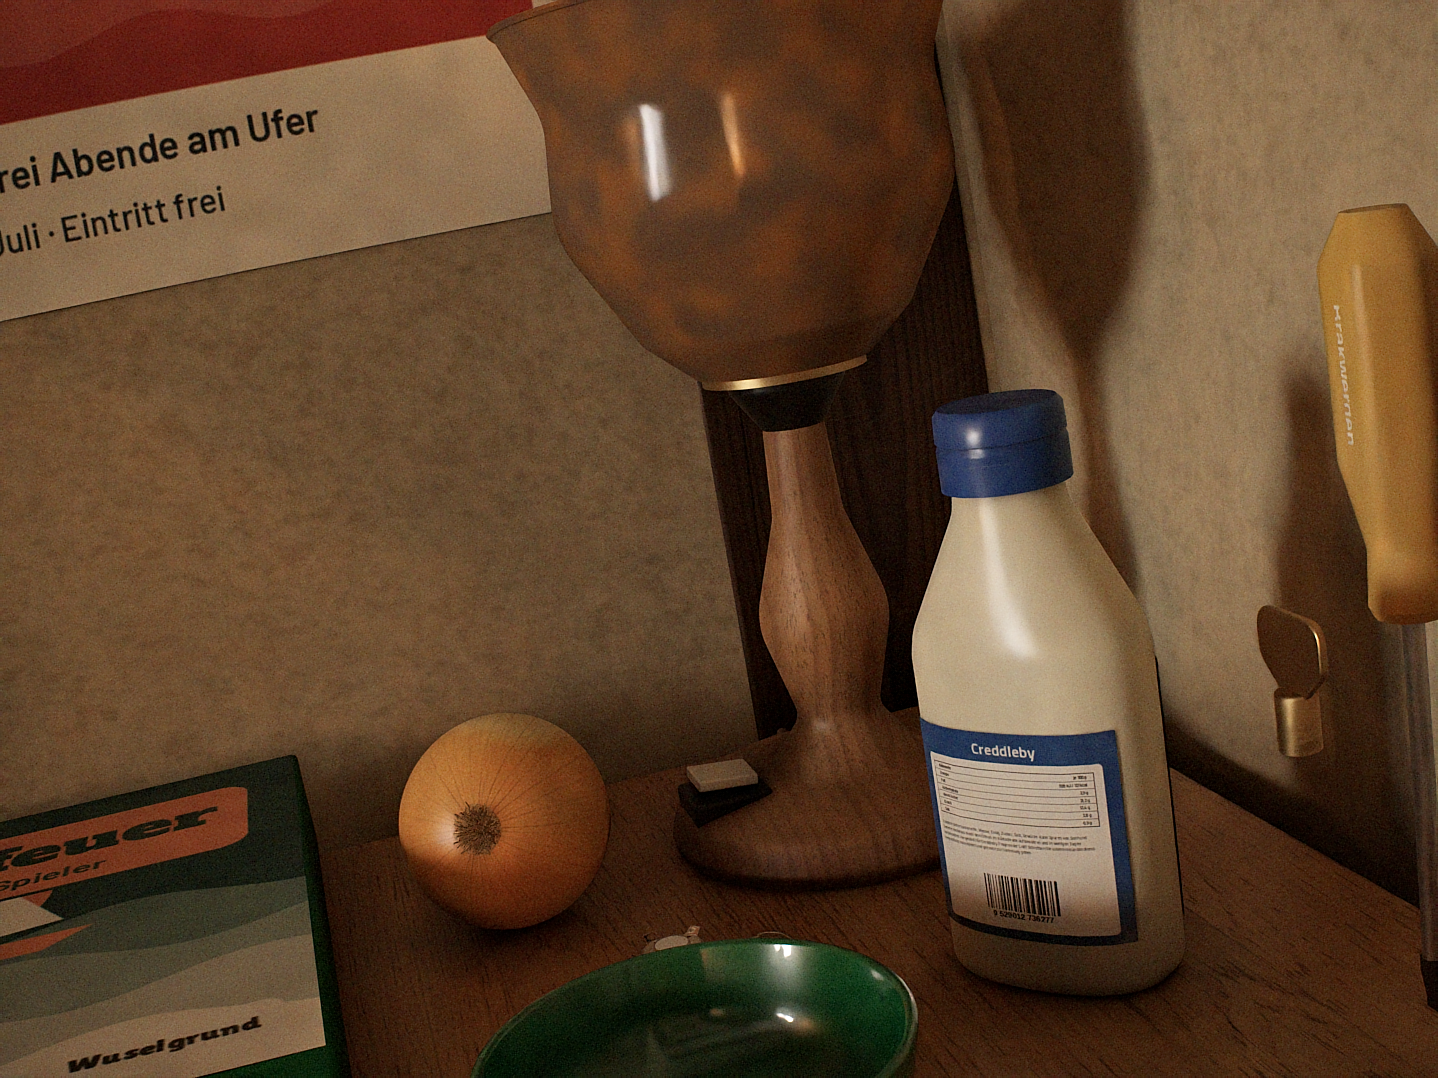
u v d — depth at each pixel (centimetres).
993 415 48.6
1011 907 51.5
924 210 60.9
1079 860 49.8
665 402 81.5
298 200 75.9
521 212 78.5
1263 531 63.7
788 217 57.7
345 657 79.4
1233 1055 46.3
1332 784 62.3
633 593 82.4
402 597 79.7
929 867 62.5
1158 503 71.7
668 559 82.6
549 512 80.9
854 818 63.5
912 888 61.4
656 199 58.2
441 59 76.6
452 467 79.5
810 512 65.7
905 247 61.1
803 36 56.6
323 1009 47.8
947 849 53.0
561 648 81.9
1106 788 49.1
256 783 69.9
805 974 47.2
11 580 75.2
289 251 76.1
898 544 85.3
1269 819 67.6
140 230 74.4
